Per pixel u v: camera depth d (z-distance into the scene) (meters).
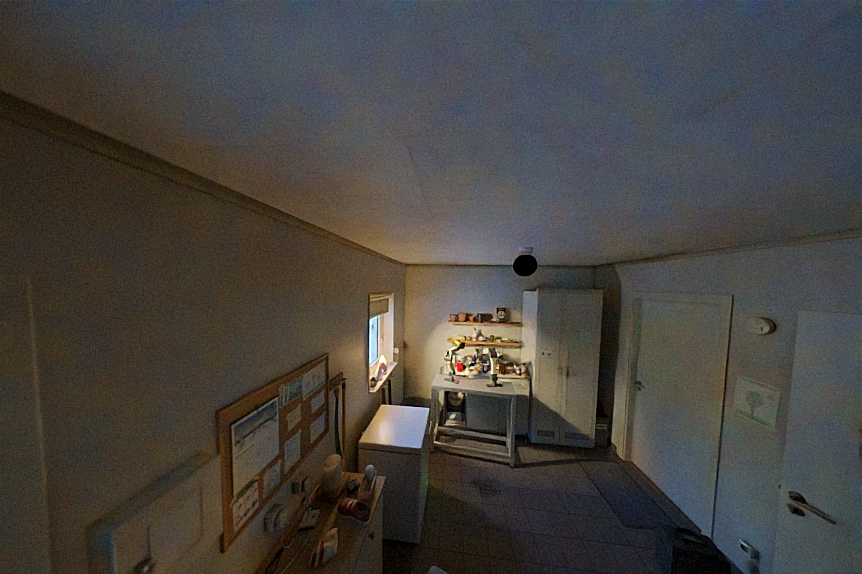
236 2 0.253
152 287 0.581
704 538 1.499
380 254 2.284
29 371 0.409
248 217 0.844
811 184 0.656
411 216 1.032
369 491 1.222
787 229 1.136
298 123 0.443
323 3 0.252
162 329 0.603
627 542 1.729
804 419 1.103
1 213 0.386
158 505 0.548
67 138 0.443
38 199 0.420
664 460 2.147
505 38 0.285
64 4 0.257
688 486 1.925
